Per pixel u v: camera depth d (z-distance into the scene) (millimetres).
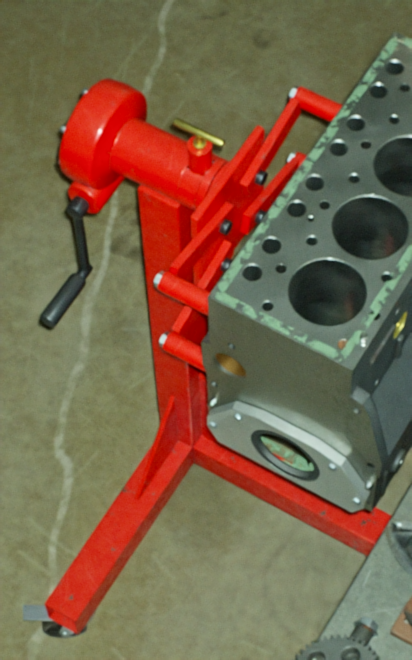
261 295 2024
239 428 2228
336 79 3499
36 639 2947
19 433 3131
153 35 3560
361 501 2204
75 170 2299
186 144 2284
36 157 3417
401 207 2080
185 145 2282
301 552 3017
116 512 2874
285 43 3545
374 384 2126
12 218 3350
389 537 2069
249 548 3022
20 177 3395
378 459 2118
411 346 2186
